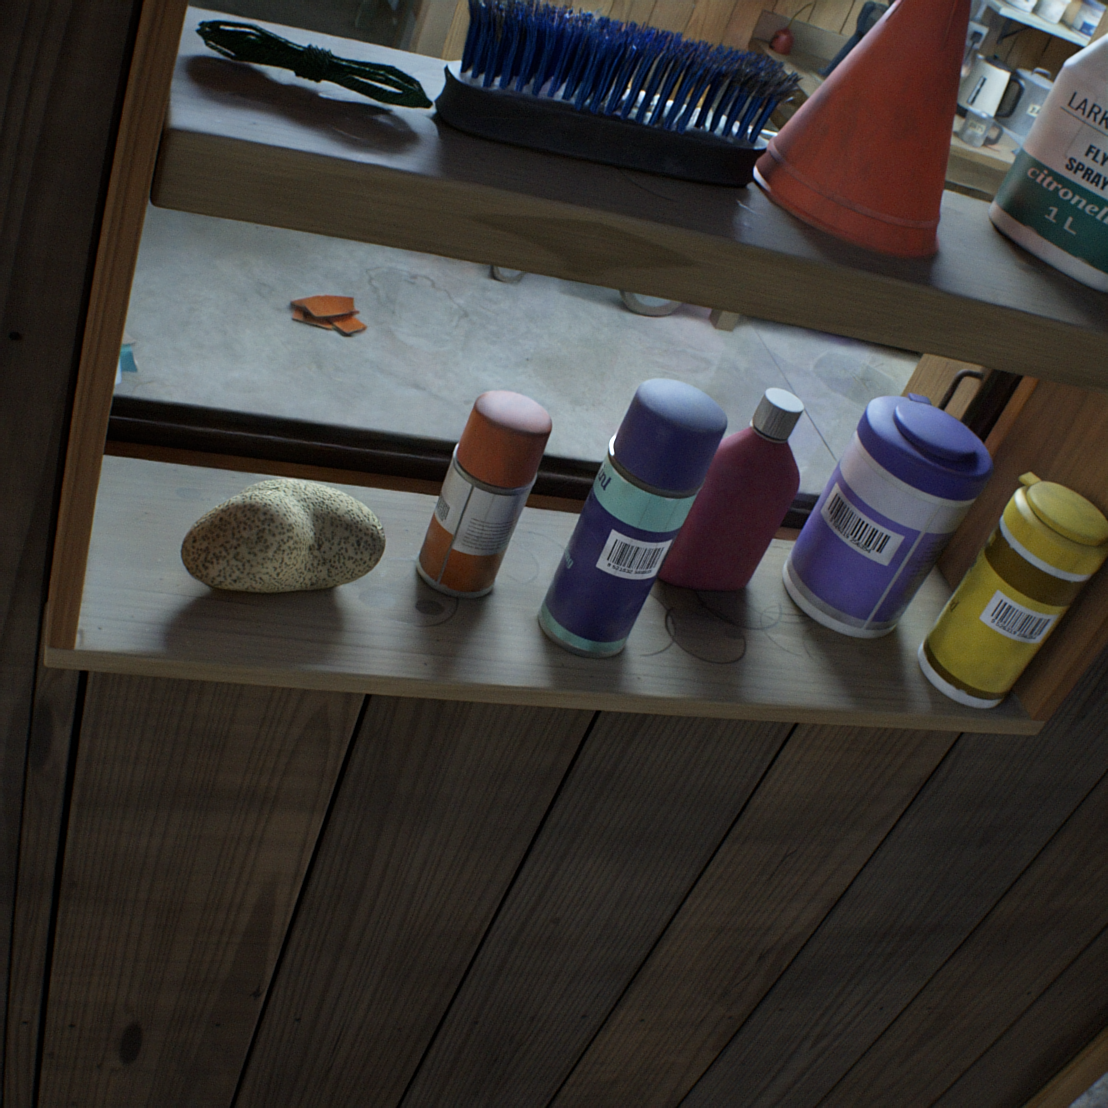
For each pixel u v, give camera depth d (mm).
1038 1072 1715
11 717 887
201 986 1142
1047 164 843
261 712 934
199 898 1058
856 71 747
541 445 872
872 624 1044
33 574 813
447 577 924
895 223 762
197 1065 1229
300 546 840
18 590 818
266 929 1104
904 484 968
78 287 696
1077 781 1237
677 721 1039
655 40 721
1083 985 1557
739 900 1232
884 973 1402
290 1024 1213
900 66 732
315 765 982
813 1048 1486
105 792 954
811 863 1219
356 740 980
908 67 731
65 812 994
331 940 1135
